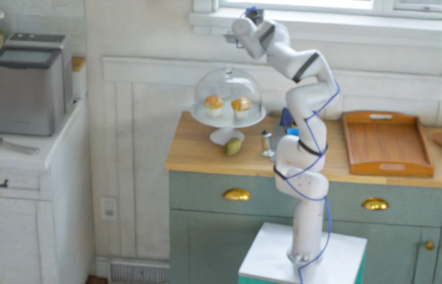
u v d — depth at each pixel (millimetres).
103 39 3675
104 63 3708
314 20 3516
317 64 2940
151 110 3788
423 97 3625
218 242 3503
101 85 3764
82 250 3863
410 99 3646
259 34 3144
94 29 3660
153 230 4041
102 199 3995
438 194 3307
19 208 3348
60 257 3498
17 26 3679
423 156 3417
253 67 3632
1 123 3359
